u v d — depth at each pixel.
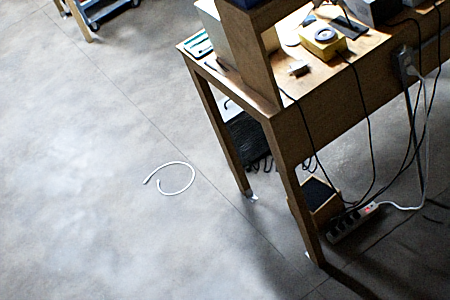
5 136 4.323
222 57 2.597
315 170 3.283
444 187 2.969
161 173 3.609
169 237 3.262
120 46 4.676
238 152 3.345
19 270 3.412
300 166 3.333
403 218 2.919
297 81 2.394
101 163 3.824
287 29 2.642
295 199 2.591
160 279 3.093
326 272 2.845
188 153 3.657
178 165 3.613
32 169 3.984
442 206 2.900
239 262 3.025
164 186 3.530
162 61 4.378
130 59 4.515
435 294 2.611
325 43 2.394
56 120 4.272
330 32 2.418
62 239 3.479
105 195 3.620
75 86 4.488
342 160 3.275
